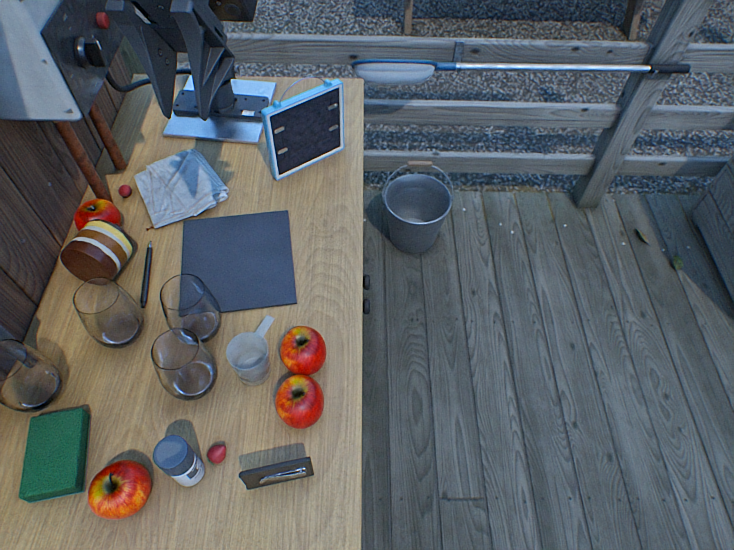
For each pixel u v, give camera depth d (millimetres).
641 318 1888
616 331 1855
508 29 2937
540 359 1785
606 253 2052
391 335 1823
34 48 664
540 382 1738
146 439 747
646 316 1893
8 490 704
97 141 1063
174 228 966
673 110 1817
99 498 644
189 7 496
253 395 788
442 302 1905
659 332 1857
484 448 1610
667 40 1572
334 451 744
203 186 983
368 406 1676
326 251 944
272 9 2992
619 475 1574
